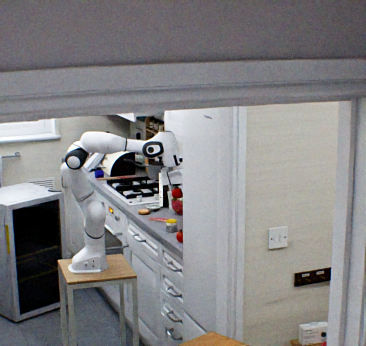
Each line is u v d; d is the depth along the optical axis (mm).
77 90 1005
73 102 1008
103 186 5243
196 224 3505
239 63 1091
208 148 3293
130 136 6362
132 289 4097
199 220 3468
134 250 4664
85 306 5521
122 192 4964
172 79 1056
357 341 1332
